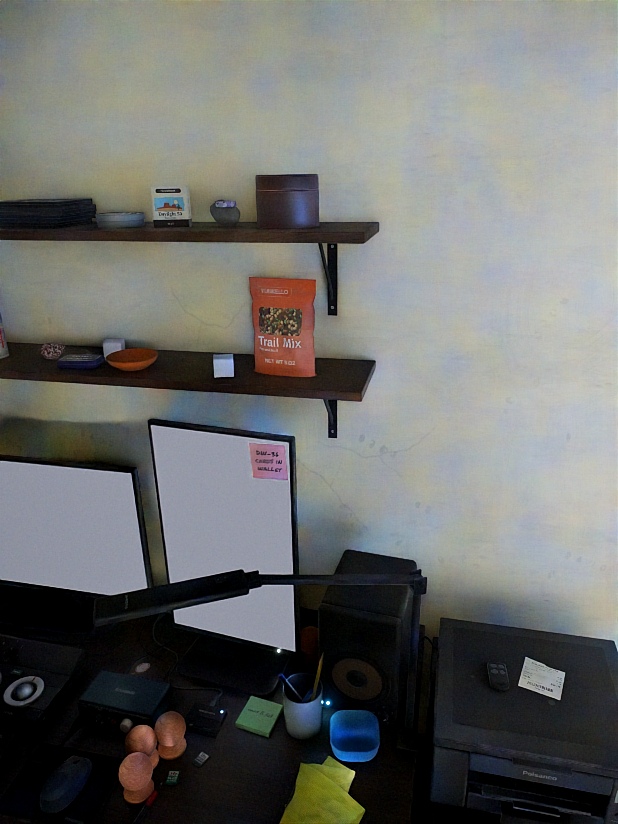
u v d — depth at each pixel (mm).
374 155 1235
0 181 1435
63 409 1634
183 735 1217
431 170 1222
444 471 1455
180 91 1273
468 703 1193
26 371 1353
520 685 1231
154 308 1467
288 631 1359
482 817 1162
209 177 1324
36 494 1407
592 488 1389
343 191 1274
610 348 1270
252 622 1385
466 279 1283
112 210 1400
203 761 1212
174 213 1215
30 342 1579
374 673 1246
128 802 1134
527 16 1095
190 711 1307
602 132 1134
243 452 1225
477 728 1140
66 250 1462
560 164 1168
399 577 1082
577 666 1276
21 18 1290
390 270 1311
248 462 1230
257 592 1347
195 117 1285
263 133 1267
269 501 1248
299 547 1628
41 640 1513
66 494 1387
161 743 1203
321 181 1276
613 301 1236
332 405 1452
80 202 1306
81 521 1407
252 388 1241
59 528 1430
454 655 1310
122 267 1446
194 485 1296
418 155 1217
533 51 1112
